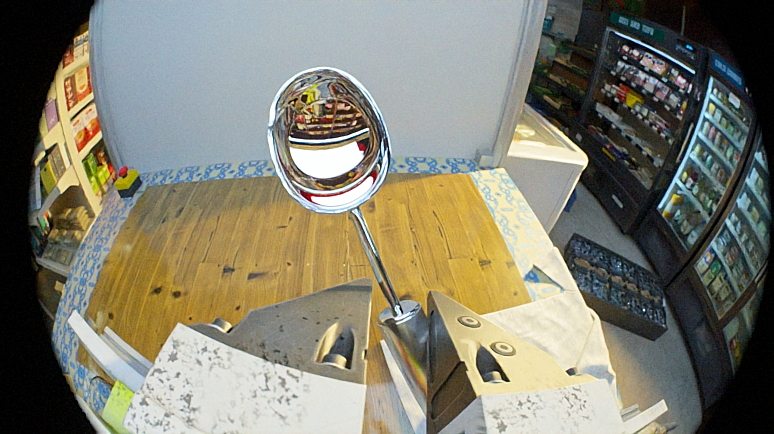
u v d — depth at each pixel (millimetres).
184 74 451
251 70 501
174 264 392
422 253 489
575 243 1579
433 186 638
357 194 100
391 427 269
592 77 2072
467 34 519
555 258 502
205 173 606
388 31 501
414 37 516
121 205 475
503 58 563
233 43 444
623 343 1163
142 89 424
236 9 390
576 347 357
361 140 113
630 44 1740
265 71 512
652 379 918
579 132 2423
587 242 1618
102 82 328
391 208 568
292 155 110
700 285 1001
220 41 430
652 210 1631
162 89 452
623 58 1733
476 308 413
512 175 951
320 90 105
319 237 491
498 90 623
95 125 684
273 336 54
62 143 396
